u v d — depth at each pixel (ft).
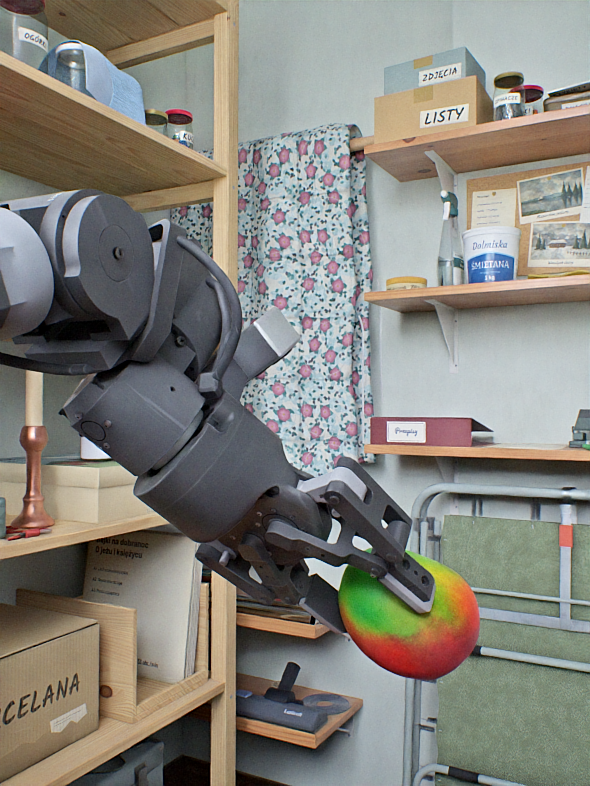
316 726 5.599
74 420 1.205
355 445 5.893
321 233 5.974
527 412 5.657
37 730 4.104
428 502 5.724
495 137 5.163
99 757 4.215
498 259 5.169
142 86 6.763
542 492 5.156
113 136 4.634
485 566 5.313
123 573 5.553
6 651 3.961
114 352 1.132
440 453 5.176
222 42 5.478
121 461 1.235
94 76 4.386
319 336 5.989
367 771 6.234
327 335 5.957
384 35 6.306
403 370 6.156
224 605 5.359
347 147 5.883
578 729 4.876
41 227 1.015
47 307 1.004
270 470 1.247
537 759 4.977
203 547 1.473
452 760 5.258
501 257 5.170
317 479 1.257
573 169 5.503
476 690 5.229
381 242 6.278
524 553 5.189
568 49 5.569
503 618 5.172
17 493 4.713
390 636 1.383
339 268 5.924
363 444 6.011
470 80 5.213
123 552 5.585
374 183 6.321
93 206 1.030
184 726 7.176
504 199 5.749
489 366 5.807
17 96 4.042
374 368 6.284
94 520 4.386
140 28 5.701
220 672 5.363
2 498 3.821
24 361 1.077
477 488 5.380
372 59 6.356
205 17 5.539
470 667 5.273
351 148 6.019
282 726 5.626
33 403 4.247
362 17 6.411
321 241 5.983
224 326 1.308
